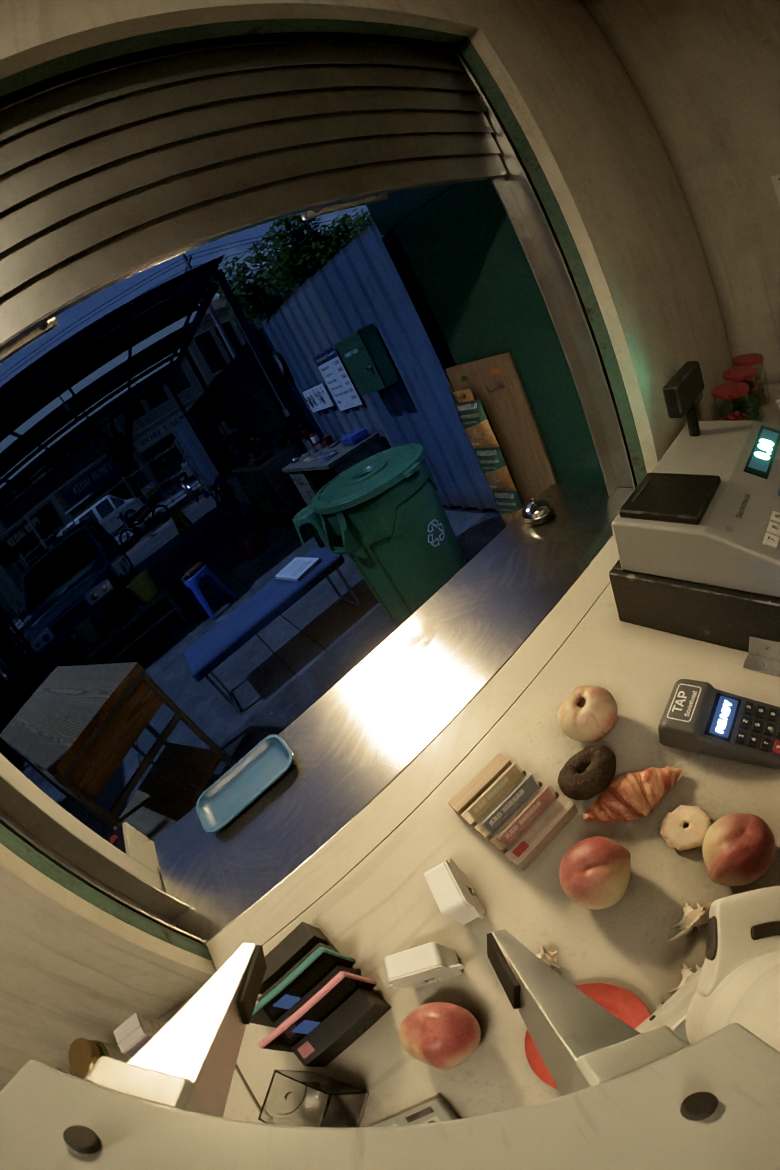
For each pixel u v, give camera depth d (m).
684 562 0.575
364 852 0.558
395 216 1.093
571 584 0.884
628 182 0.799
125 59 0.260
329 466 3.523
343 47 0.441
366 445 3.736
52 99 0.231
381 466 2.372
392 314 2.738
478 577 1.053
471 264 1.050
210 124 0.387
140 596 3.905
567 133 0.650
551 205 0.708
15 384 2.939
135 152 0.342
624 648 0.687
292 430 5.193
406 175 0.612
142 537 11.976
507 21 0.516
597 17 0.705
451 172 0.665
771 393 1.165
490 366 1.230
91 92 0.260
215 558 5.782
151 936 0.383
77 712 1.174
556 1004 0.071
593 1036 0.055
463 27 0.471
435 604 1.035
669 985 0.261
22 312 0.333
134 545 11.468
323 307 3.195
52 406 4.387
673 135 0.903
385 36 0.467
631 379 0.851
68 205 0.320
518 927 0.390
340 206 0.621
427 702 0.781
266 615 2.536
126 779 2.346
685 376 0.673
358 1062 0.278
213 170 0.425
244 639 2.461
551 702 0.665
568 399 1.128
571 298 0.874
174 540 8.602
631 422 0.918
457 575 1.099
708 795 0.424
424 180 0.634
